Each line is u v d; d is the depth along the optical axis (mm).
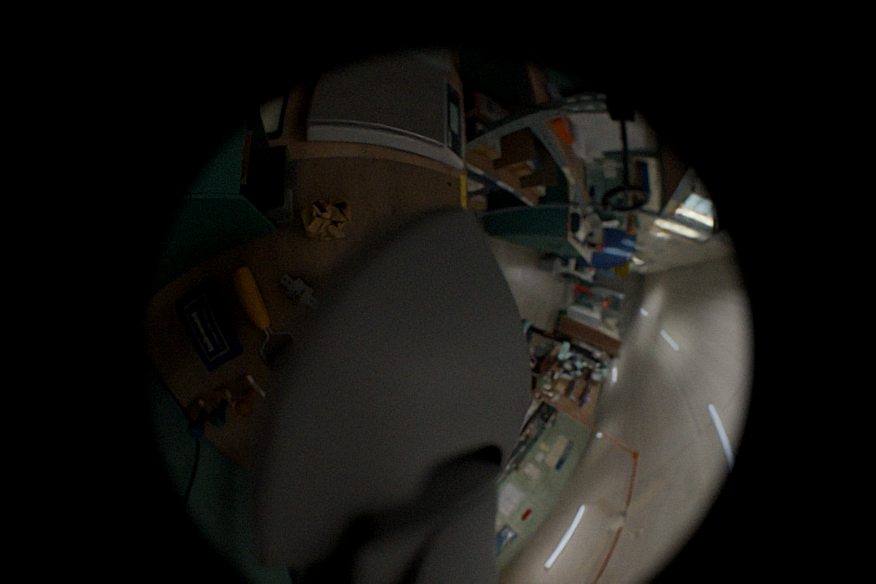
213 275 67
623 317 4253
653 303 2126
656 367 1478
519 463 3372
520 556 1438
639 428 1325
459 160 180
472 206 947
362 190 153
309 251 154
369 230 193
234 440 131
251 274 106
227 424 121
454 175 213
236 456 133
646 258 1516
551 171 403
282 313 162
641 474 744
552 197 658
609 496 1028
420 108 75
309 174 95
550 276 2589
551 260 1942
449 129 125
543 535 1597
